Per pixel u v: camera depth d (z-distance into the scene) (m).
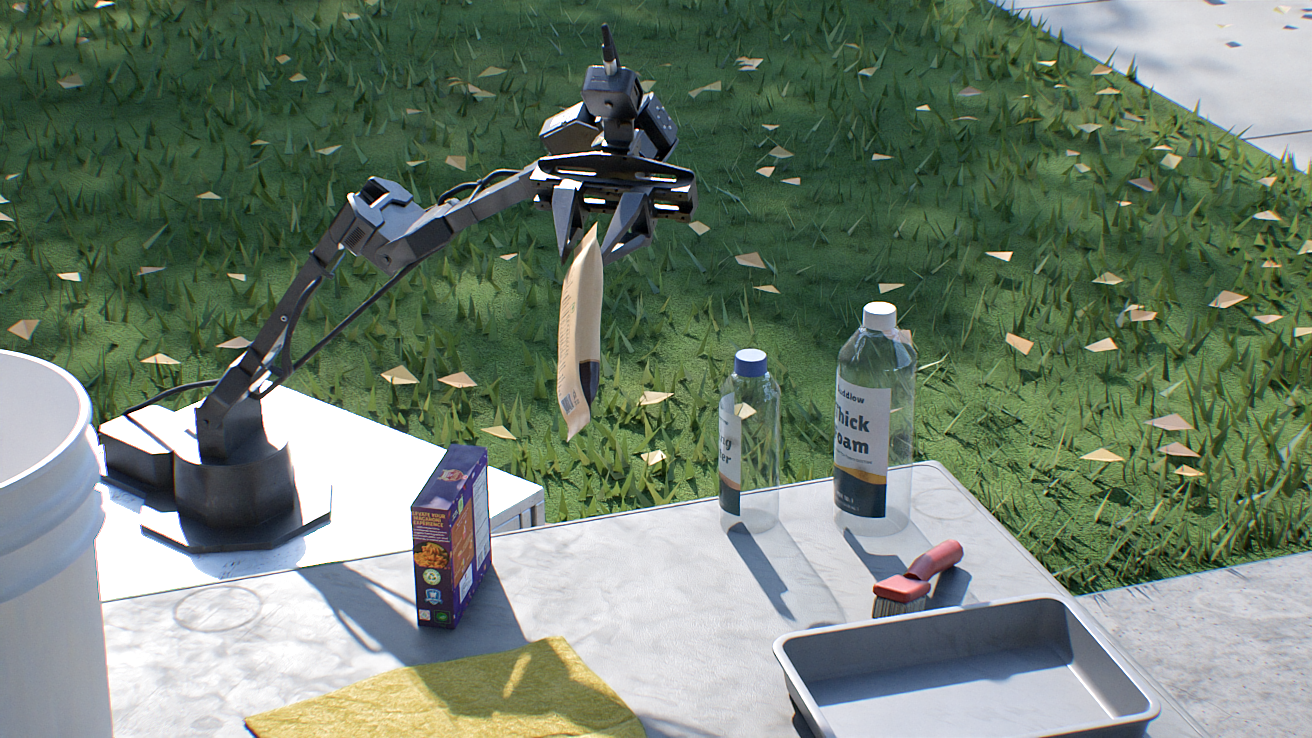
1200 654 3.289
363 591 2.043
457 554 1.966
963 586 2.044
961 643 1.929
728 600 2.023
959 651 1.929
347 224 2.097
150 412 2.407
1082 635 1.898
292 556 2.214
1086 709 1.848
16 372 1.702
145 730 1.833
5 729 1.569
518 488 2.348
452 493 1.952
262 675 1.910
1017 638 1.944
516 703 1.860
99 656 1.664
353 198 2.075
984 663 1.915
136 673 1.914
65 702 1.613
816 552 2.106
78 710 1.632
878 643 1.906
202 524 2.258
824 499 2.206
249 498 2.244
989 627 1.933
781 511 2.183
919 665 1.913
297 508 2.291
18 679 1.563
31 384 1.698
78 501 1.577
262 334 2.188
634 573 2.071
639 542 2.126
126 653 1.945
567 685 1.884
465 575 1.999
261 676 1.909
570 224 1.855
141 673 1.914
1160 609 3.411
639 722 1.826
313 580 2.062
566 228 1.844
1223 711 3.147
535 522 2.356
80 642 1.619
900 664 1.913
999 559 2.091
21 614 1.546
